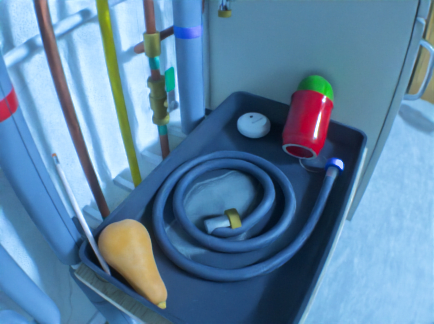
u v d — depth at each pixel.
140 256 0.370
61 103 0.334
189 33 0.479
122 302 0.378
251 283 0.397
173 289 0.391
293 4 0.528
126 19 0.447
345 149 0.581
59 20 0.345
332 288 0.753
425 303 0.691
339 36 0.522
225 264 0.417
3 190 0.360
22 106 0.348
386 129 0.584
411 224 0.882
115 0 0.361
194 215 0.476
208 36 0.673
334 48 0.542
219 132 0.615
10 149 0.272
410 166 1.067
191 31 0.477
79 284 0.466
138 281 0.360
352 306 0.712
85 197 0.515
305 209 0.482
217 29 0.644
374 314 0.690
